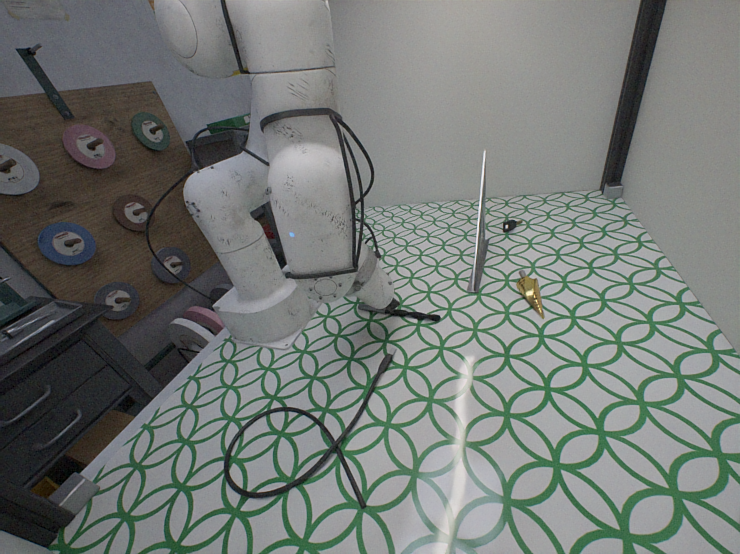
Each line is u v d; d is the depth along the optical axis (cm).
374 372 41.7
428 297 52.6
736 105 34.3
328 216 27.7
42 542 31.5
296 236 28.6
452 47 65.6
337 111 28.5
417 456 31.5
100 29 138.4
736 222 33.8
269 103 26.0
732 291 34.0
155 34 160.1
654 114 53.0
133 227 146.5
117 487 36.0
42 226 118.6
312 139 27.6
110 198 139.0
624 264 48.6
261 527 29.3
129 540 30.9
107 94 136.5
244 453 36.0
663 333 37.0
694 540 22.4
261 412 40.3
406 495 28.8
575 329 40.3
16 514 30.2
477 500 27.3
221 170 40.7
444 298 51.4
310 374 44.0
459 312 47.8
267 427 38.3
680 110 45.2
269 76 24.6
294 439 36.1
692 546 22.2
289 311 49.6
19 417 78.6
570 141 68.2
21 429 82.0
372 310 52.0
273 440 36.6
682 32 45.3
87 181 131.1
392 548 25.8
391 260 65.7
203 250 183.7
